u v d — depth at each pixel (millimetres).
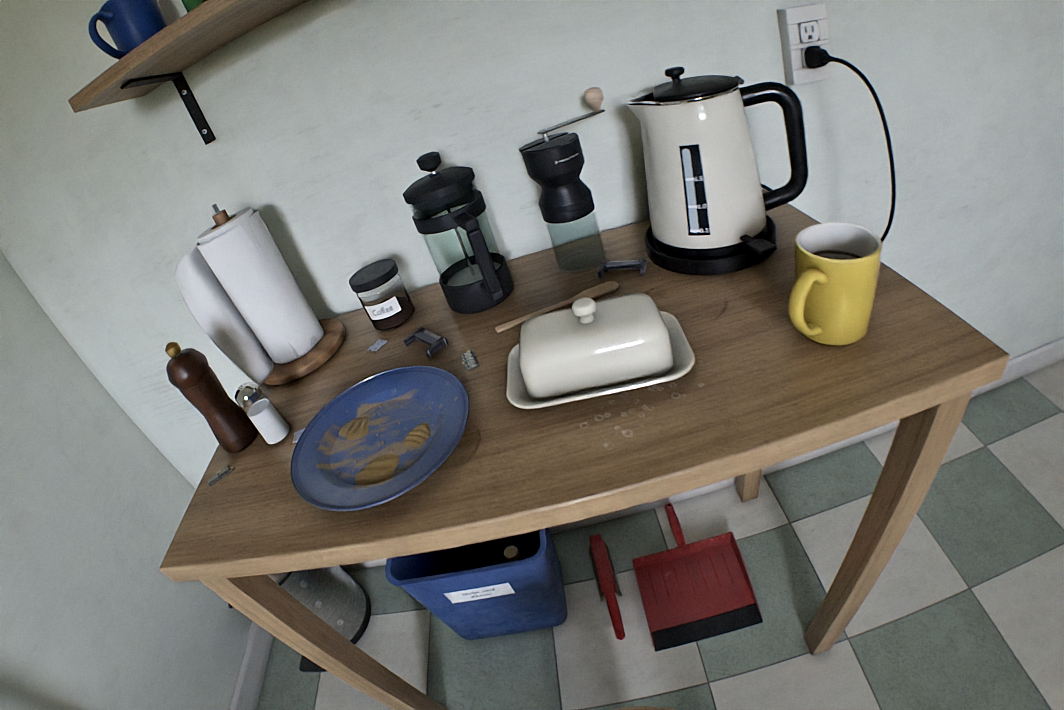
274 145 670
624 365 437
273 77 610
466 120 655
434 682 988
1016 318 825
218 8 418
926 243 732
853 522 903
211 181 697
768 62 580
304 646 603
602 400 451
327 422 553
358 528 427
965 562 706
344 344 737
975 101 562
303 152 678
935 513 816
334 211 735
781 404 365
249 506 502
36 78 568
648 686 828
